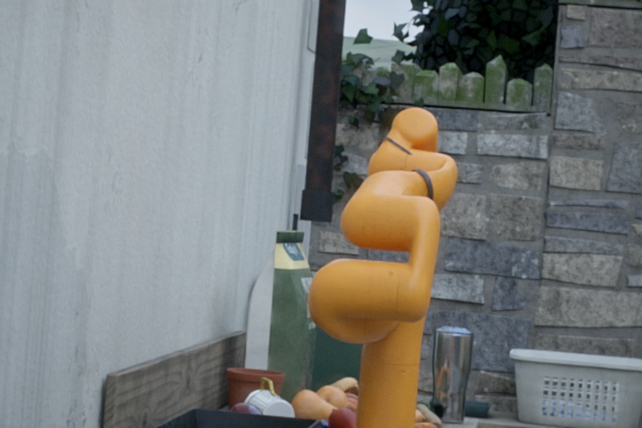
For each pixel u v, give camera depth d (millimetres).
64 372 2646
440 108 6614
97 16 2672
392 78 6596
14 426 2418
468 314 6597
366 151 6647
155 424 3168
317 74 4665
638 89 6521
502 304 6580
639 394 6183
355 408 3811
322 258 6666
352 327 2836
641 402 6202
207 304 3694
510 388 6576
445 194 3014
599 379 6175
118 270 2923
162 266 3246
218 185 3711
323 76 4656
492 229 6590
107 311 2872
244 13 3848
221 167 3728
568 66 6558
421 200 2825
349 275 2777
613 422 6189
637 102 6527
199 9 3388
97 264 2787
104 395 2896
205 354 3575
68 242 2612
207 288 3681
